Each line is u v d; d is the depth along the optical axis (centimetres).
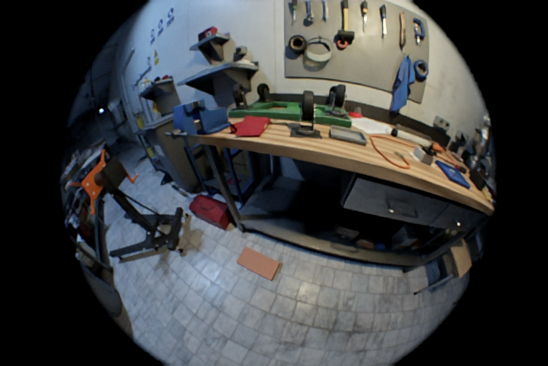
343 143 34.2
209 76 72.0
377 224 78.2
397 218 34.9
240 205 128.4
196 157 131.7
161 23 48.9
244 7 44.4
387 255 60.6
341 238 75.0
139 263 63.5
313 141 34.7
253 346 36.4
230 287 67.9
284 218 91.7
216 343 34.0
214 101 108.3
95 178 33.3
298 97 80.8
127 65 102.5
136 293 40.9
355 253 66.6
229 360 25.1
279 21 49.8
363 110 68.7
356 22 35.0
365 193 35.1
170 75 101.1
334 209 96.1
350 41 45.3
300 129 37.2
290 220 90.2
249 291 66.9
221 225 98.7
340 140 35.7
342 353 27.0
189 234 98.3
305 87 76.5
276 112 51.9
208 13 48.2
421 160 26.9
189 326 38.9
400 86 45.4
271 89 85.4
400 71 39.6
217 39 59.9
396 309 40.0
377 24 29.8
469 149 32.2
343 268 76.6
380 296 52.9
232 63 53.7
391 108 60.3
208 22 55.0
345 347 30.3
